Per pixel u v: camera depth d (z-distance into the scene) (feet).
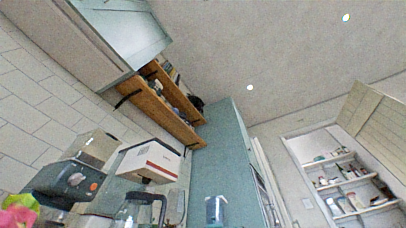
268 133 6.580
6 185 0.829
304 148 7.066
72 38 1.425
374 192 4.409
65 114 1.460
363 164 5.112
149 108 2.627
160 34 3.122
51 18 1.284
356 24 4.171
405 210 3.457
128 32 1.964
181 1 3.720
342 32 4.338
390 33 4.351
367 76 5.546
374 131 3.723
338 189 5.009
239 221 2.029
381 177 4.283
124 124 2.152
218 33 4.300
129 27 2.043
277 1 3.769
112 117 2.008
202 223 2.235
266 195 2.963
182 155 3.275
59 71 1.578
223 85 5.611
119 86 2.274
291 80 5.552
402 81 5.087
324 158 5.846
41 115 1.251
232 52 4.716
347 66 5.194
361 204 4.141
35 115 1.206
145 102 2.523
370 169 4.769
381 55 4.907
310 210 3.707
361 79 5.640
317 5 3.833
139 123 2.484
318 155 6.464
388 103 3.164
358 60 5.030
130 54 1.766
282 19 4.074
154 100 2.497
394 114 3.059
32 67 1.327
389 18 4.031
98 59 1.595
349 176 4.901
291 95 6.089
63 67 1.638
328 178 5.206
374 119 3.654
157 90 2.894
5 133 0.956
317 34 4.376
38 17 1.267
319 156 5.958
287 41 4.512
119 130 2.023
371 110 3.652
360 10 3.903
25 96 1.186
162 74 3.184
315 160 6.010
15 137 1.008
